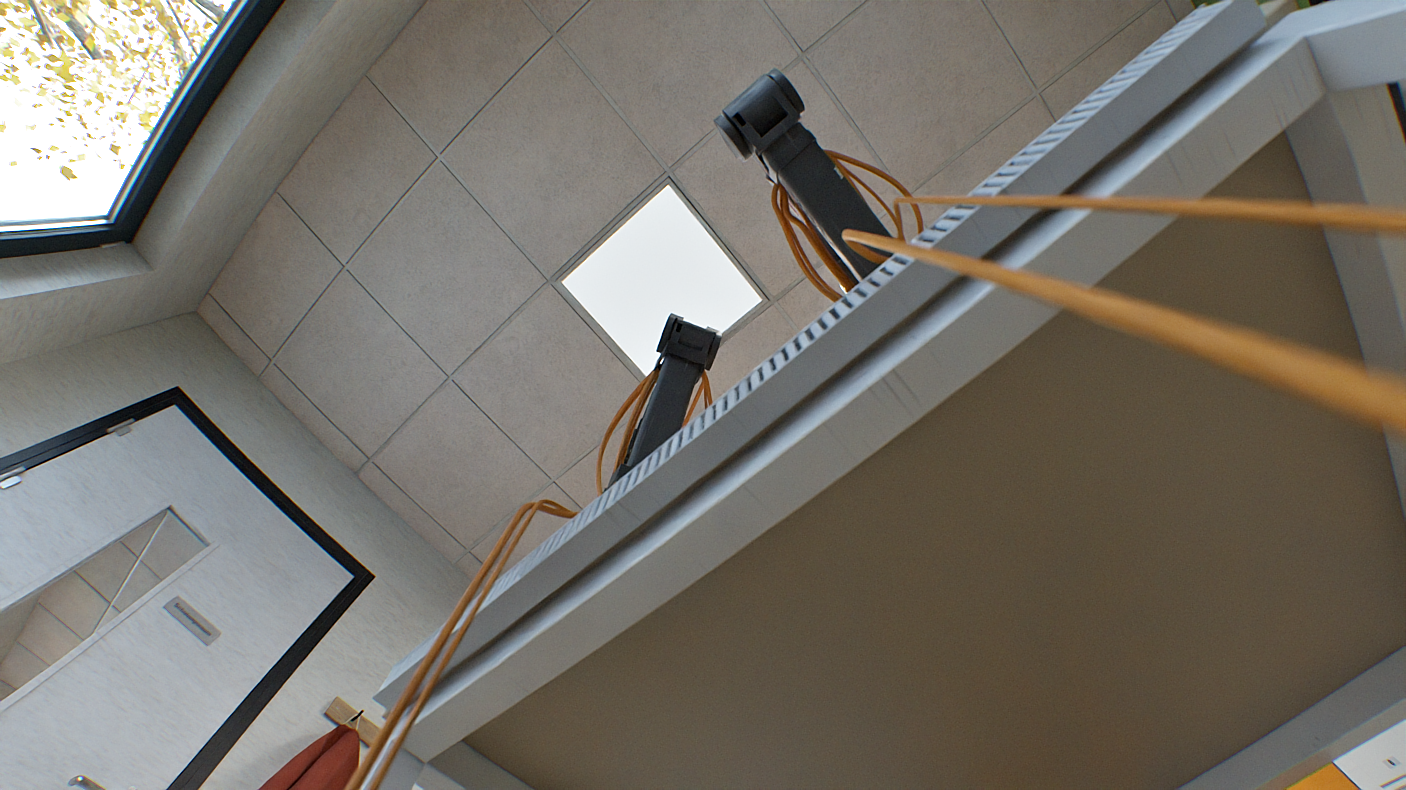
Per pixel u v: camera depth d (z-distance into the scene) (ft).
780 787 1.905
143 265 5.281
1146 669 1.718
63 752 3.295
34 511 3.959
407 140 6.043
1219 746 1.897
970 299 1.151
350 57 5.348
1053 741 1.838
